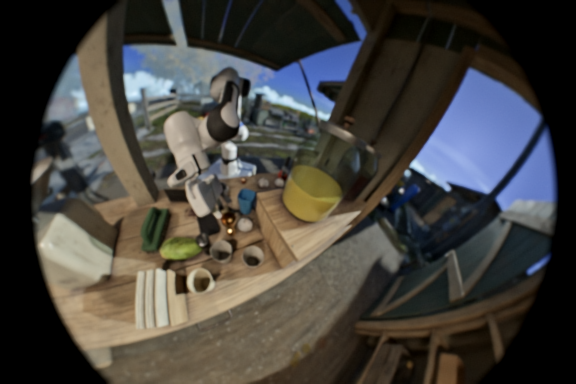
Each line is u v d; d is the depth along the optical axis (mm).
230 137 262
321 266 1270
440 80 174
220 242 285
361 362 441
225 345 423
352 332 706
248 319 648
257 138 3833
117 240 139
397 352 251
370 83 448
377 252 1713
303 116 12601
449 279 375
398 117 410
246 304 741
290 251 273
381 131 508
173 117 162
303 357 489
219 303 209
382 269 1450
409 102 337
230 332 517
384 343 395
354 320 814
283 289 953
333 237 533
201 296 200
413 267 1637
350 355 511
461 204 1966
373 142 391
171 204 342
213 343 400
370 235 2005
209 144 266
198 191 207
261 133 4492
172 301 125
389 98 407
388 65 324
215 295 220
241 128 647
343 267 1333
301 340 610
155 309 81
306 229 332
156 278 117
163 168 1386
